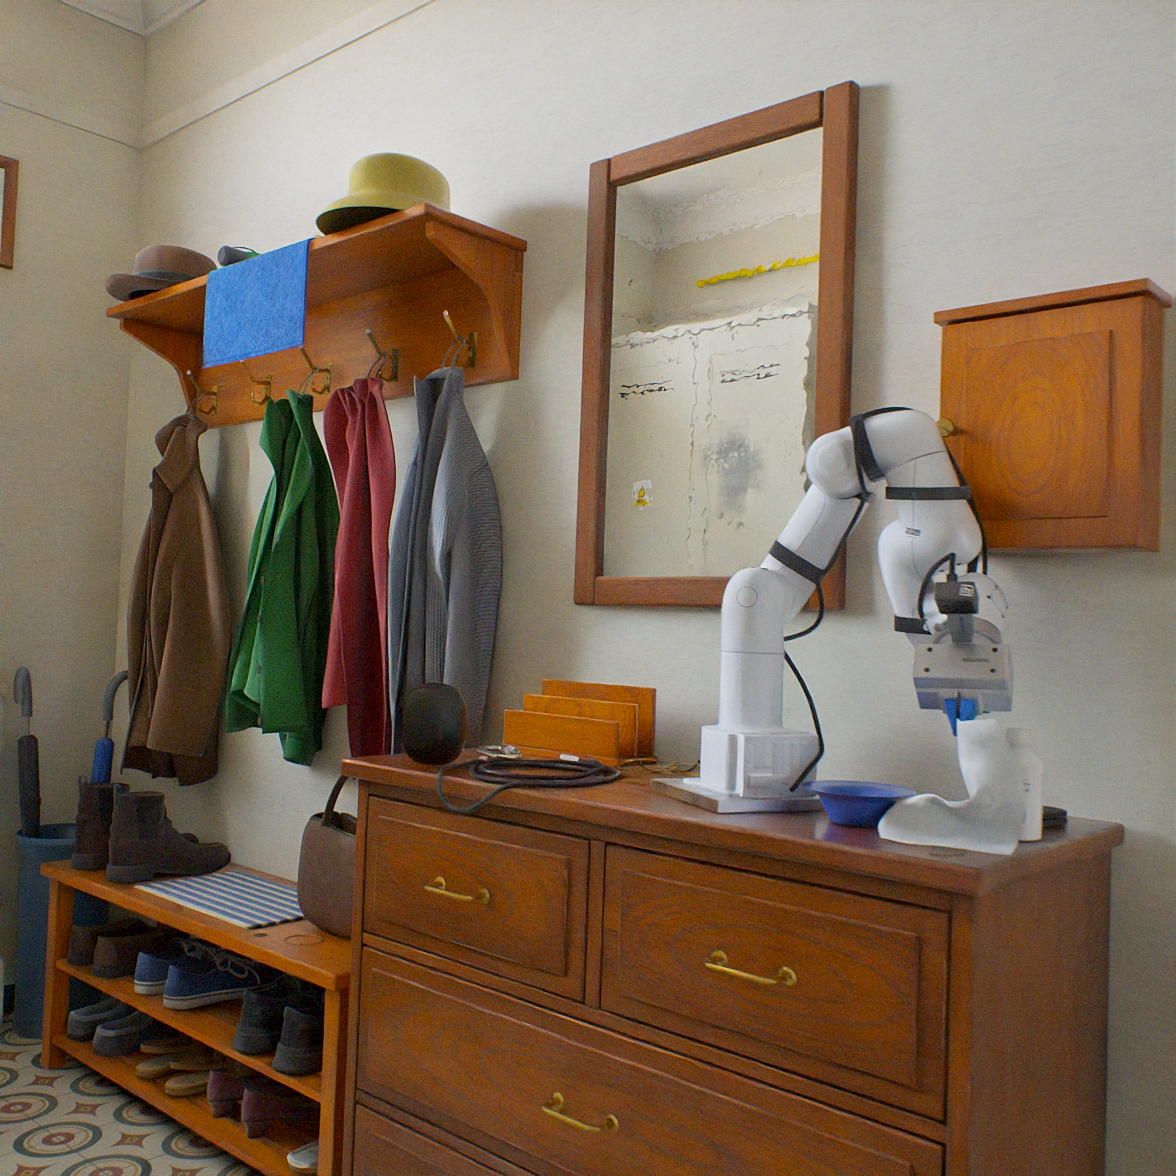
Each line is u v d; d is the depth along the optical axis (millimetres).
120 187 3198
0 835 2972
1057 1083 1292
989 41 1593
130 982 2526
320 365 2579
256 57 2859
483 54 2294
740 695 1463
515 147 2219
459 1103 1593
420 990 1658
